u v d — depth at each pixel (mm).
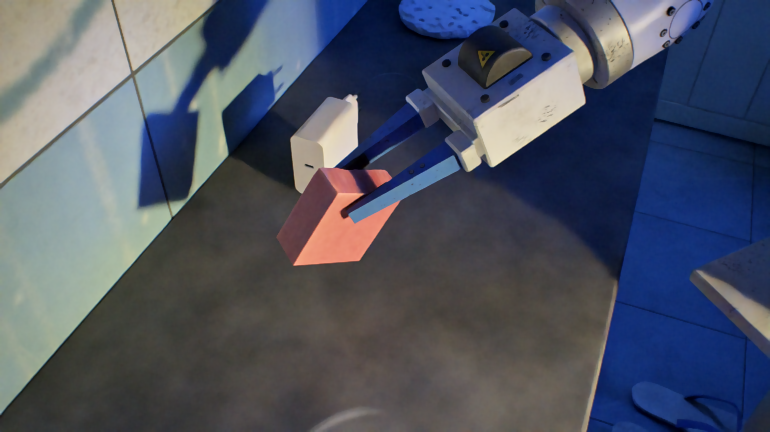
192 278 548
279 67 706
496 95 436
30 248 450
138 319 519
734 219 1692
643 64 773
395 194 451
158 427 456
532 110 448
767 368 1388
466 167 448
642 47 451
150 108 528
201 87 585
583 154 660
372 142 476
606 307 530
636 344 1429
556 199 615
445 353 500
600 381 1367
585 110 710
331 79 746
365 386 480
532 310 528
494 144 451
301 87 735
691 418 1293
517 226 591
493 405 470
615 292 542
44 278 469
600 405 1329
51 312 485
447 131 683
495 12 853
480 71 439
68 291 496
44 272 468
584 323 519
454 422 461
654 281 1550
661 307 1498
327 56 779
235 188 623
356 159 474
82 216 489
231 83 628
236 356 497
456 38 802
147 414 463
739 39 1724
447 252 569
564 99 455
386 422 461
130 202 536
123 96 495
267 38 667
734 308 494
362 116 700
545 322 520
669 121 1941
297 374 486
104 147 491
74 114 455
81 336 507
